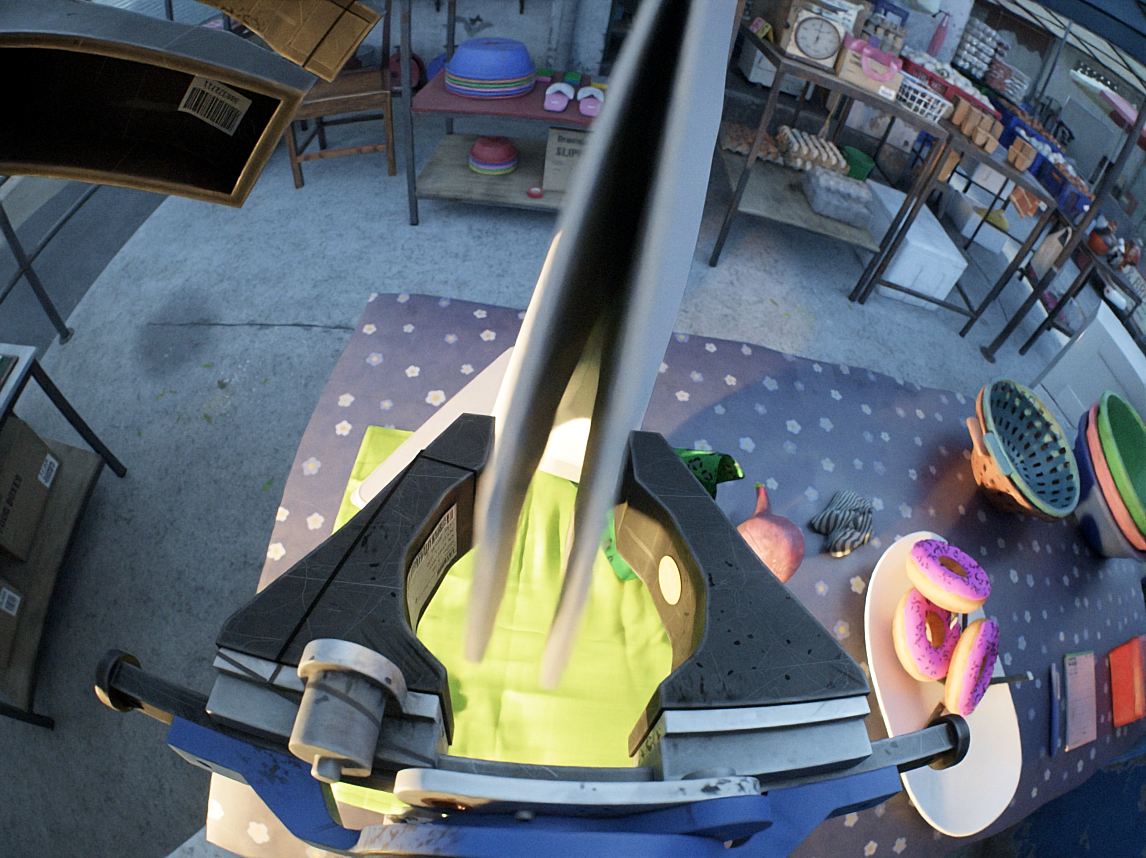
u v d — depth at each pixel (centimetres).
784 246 217.9
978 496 56.9
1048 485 53.5
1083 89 288.7
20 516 83.2
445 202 204.8
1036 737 37.2
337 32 10.4
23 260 107.3
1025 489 46.5
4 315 147.2
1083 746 35.1
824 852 32.4
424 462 11.9
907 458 58.8
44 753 66.0
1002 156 142.0
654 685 41.3
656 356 13.7
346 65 192.9
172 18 128.0
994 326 220.0
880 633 43.3
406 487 11.1
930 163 140.7
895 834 32.8
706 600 9.5
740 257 206.5
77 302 155.8
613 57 273.9
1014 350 211.8
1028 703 40.1
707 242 209.1
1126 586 50.2
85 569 100.9
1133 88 262.8
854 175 272.9
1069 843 49.2
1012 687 41.5
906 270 194.8
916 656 38.5
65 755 69.1
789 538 42.7
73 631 90.1
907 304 210.8
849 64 124.9
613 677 41.4
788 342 180.4
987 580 39.0
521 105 157.2
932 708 39.7
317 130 211.7
